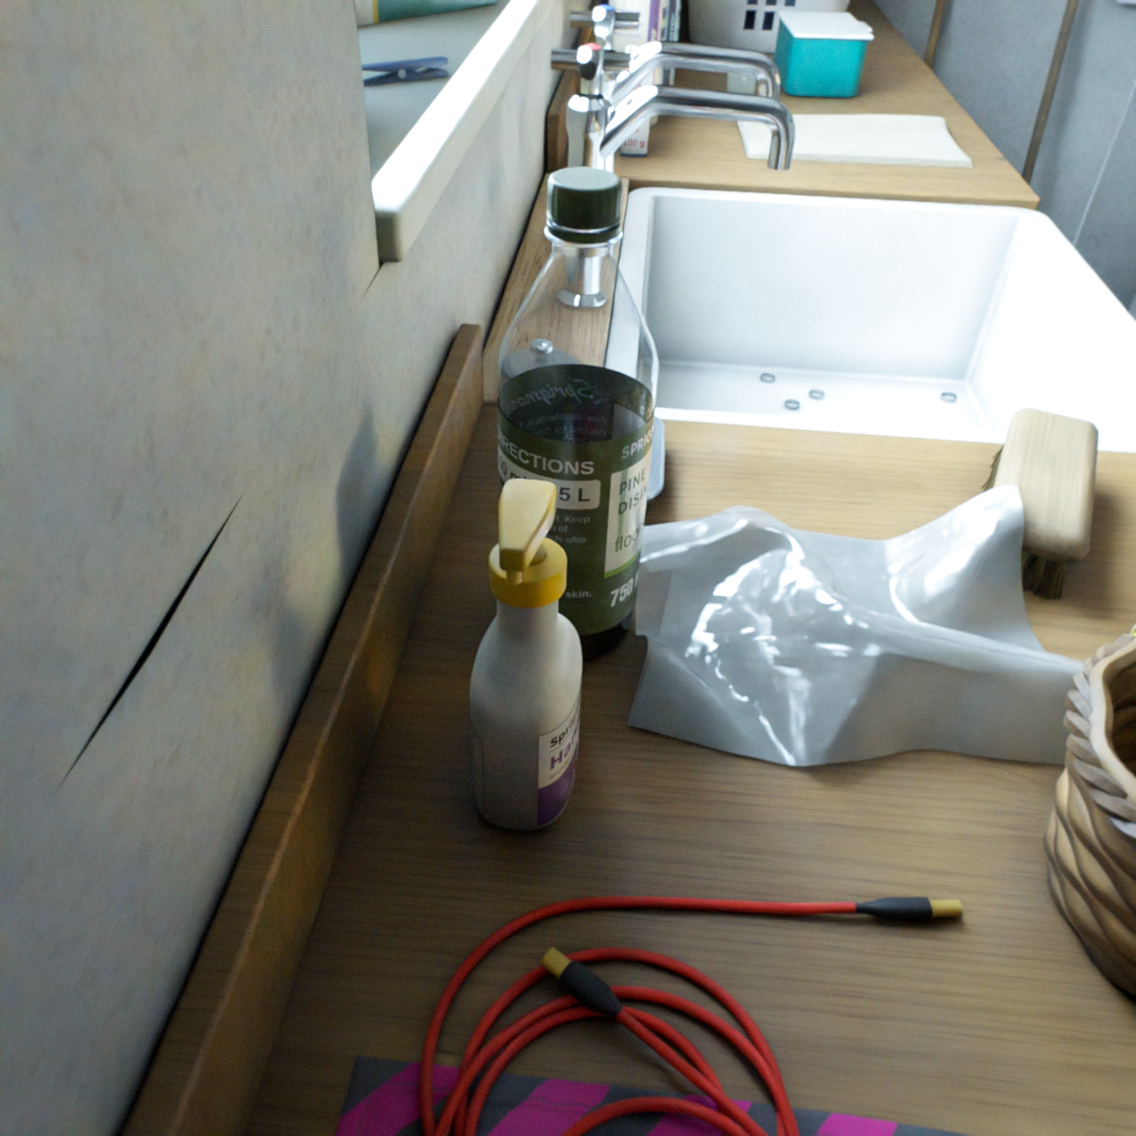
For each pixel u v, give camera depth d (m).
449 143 0.617
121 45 0.257
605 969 0.418
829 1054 0.394
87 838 0.268
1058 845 0.436
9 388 0.221
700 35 1.873
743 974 0.419
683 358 1.376
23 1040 0.250
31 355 0.228
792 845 0.470
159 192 0.282
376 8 0.865
